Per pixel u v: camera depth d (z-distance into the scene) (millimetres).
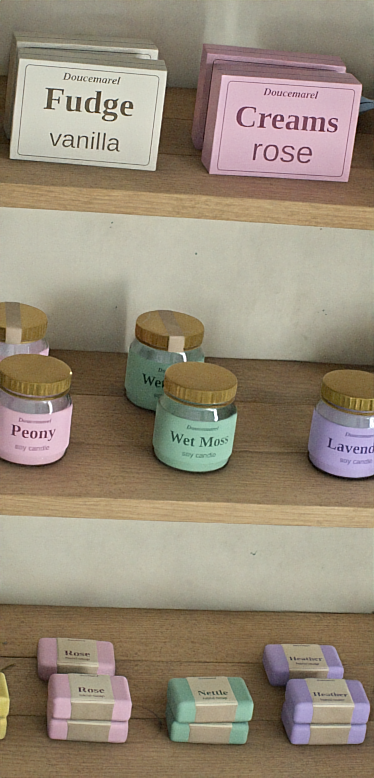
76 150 1930
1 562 2453
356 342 2398
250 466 2122
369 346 2403
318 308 2372
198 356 2217
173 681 2256
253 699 2345
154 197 1890
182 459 2078
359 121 2192
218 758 2226
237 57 1989
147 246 2308
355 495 2090
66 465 2073
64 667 2317
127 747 2224
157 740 2244
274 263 2340
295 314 2371
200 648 2435
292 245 2334
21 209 2266
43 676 2321
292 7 2212
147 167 1943
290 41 2229
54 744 2212
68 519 2442
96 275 2314
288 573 2520
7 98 1994
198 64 2225
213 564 2498
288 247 2334
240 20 2210
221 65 1948
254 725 2295
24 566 2460
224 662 2414
